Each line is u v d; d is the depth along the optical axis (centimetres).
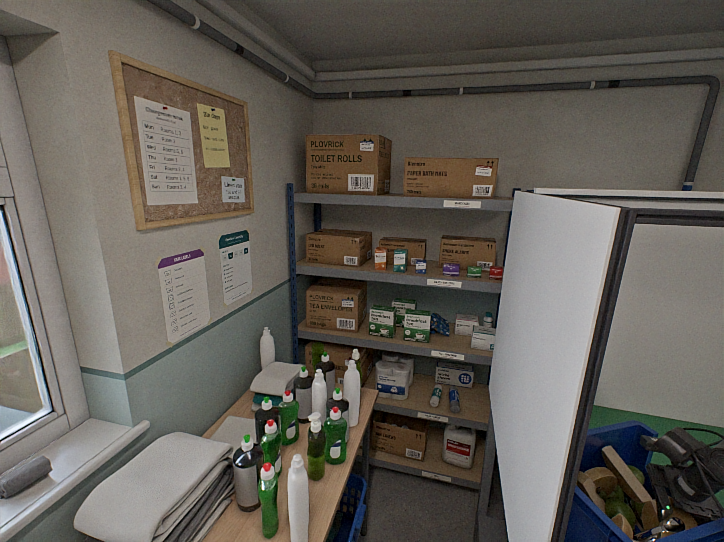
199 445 103.5
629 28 155.2
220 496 102.8
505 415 111.7
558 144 183.4
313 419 110.3
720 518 78.7
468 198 167.2
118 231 95.5
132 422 105.4
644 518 90.5
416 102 195.6
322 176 183.2
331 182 182.6
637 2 133.3
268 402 119.6
